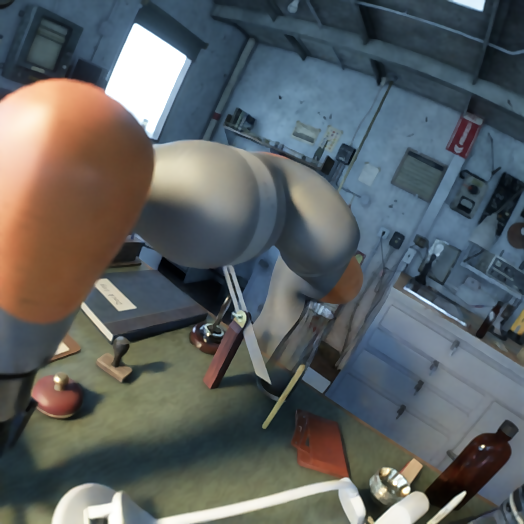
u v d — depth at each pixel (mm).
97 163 172
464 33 1363
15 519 249
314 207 473
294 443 543
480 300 2373
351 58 2482
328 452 552
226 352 579
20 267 168
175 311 754
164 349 646
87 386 467
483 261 2157
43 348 209
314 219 472
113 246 214
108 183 182
